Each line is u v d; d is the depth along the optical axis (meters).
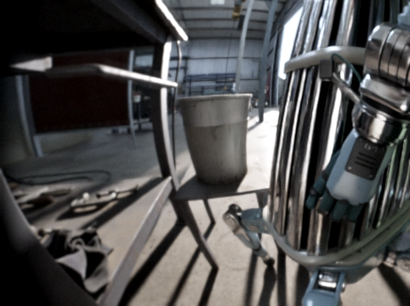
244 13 7.117
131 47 0.206
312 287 0.196
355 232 0.305
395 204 0.362
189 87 7.392
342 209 0.187
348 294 0.344
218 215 0.579
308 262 0.223
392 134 0.160
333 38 0.262
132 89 2.411
